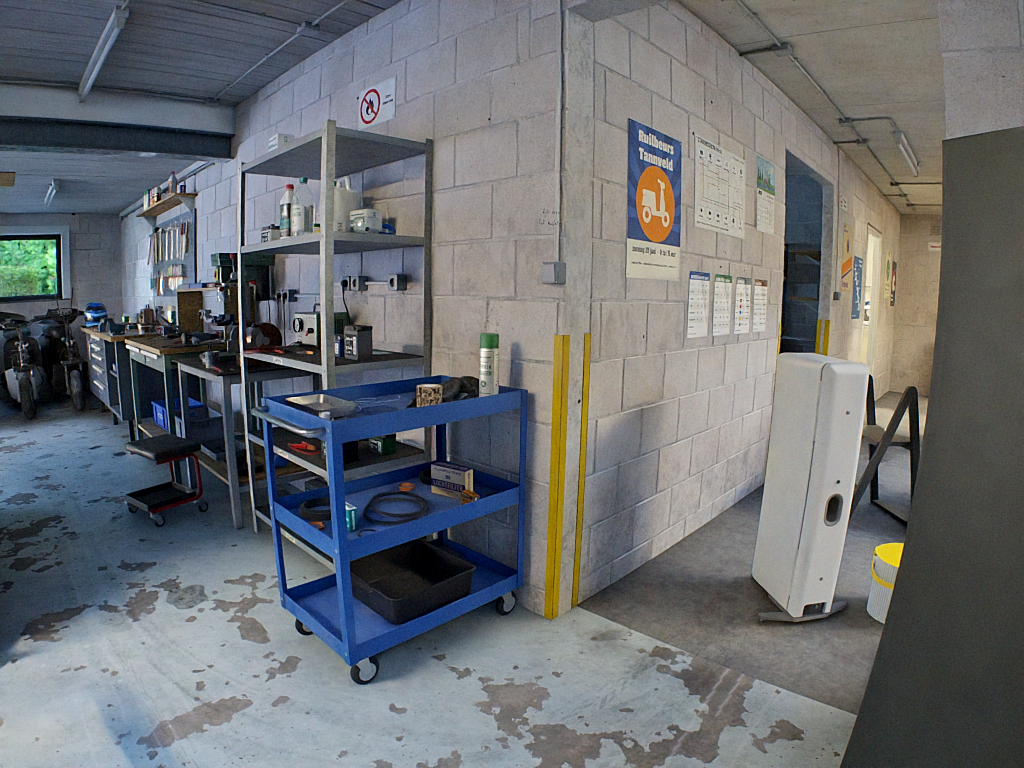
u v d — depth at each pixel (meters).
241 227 2.537
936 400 0.336
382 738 1.449
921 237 6.866
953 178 0.308
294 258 3.159
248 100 3.472
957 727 0.299
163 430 3.914
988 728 0.276
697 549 2.687
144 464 3.740
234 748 1.345
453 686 1.697
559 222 1.860
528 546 2.128
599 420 2.124
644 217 2.170
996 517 0.290
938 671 0.321
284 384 3.397
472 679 1.735
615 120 1.972
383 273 2.560
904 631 0.353
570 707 1.603
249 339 2.846
